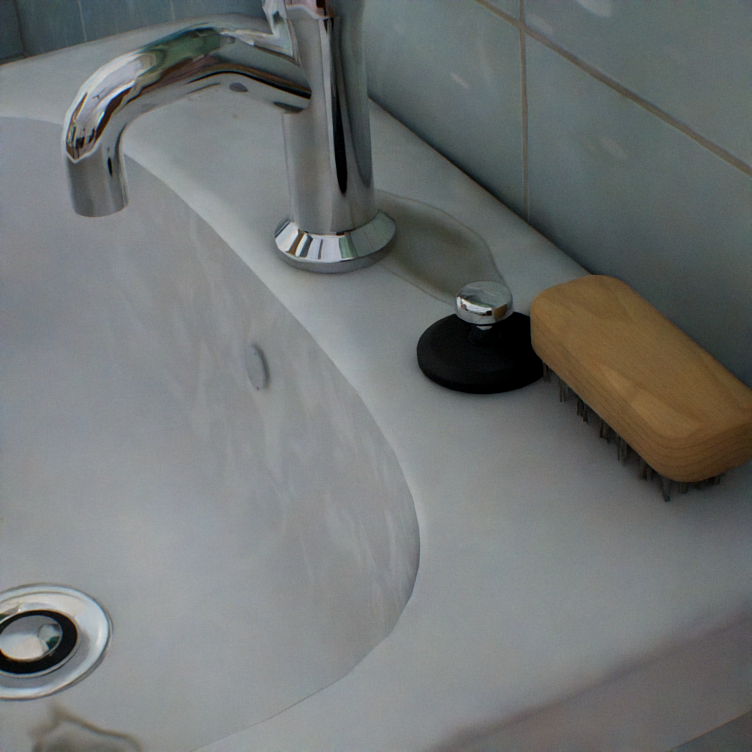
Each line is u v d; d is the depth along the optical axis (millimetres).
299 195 643
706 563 500
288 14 596
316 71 609
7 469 789
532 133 653
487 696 462
